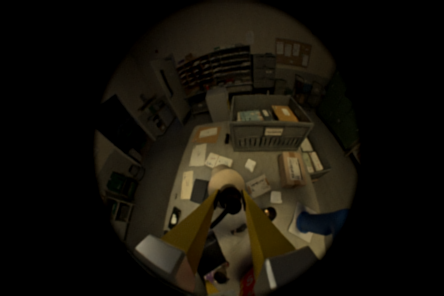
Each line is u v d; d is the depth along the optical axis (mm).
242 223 394
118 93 1014
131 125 2925
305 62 1265
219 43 1384
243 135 548
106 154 867
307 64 1283
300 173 393
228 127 883
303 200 367
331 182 805
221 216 77
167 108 2738
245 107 761
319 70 1239
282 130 447
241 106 760
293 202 383
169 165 1758
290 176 403
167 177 1571
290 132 455
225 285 189
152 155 2151
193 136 918
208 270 141
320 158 622
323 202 718
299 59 1279
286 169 434
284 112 559
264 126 463
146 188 1475
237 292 157
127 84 1214
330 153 1076
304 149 741
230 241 344
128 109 1425
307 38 794
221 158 646
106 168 841
